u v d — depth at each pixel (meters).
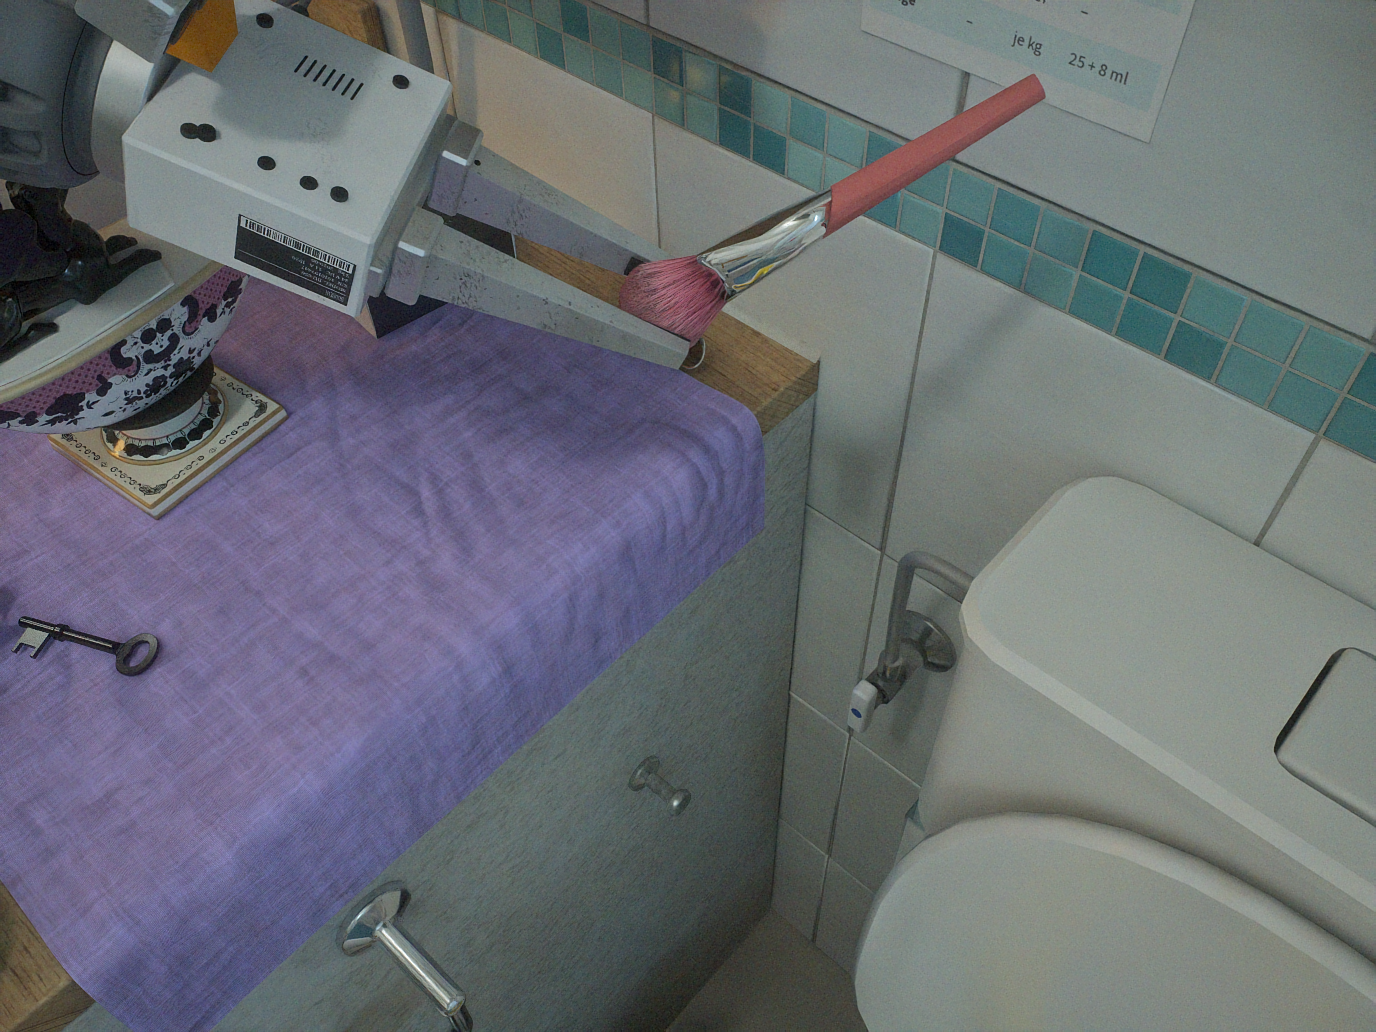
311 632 0.581
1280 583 0.533
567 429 0.668
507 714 0.615
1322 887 0.453
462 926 0.741
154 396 0.615
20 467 0.660
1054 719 0.522
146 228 0.407
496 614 0.582
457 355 0.711
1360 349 0.463
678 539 0.661
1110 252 0.516
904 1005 0.750
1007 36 0.486
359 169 0.401
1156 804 0.507
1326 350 0.473
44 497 0.645
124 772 0.533
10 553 0.620
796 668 0.972
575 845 0.815
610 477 0.640
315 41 0.421
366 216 0.393
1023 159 0.519
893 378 0.668
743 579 0.792
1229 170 0.456
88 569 0.611
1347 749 0.475
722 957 1.337
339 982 0.654
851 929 1.252
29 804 0.524
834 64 0.561
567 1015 1.007
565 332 0.437
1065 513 0.563
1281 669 0.503
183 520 0.631
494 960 0.813
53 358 0.551
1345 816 0.459
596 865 0.867
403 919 0.655
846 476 0.758
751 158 0.642
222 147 0.385
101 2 0.329
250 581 0.603
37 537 0.626
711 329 0.722
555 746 0.706
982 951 0.643
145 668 0.566
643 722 0.791
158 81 0.387
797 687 0.992
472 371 0.702
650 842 0.933
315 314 0.740
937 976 0.696
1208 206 0.471
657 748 0.836
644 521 0.631
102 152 0.394
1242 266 0.476
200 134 0.381
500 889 0.756
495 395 0.688
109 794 0.526
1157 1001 0.554
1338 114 0.416
